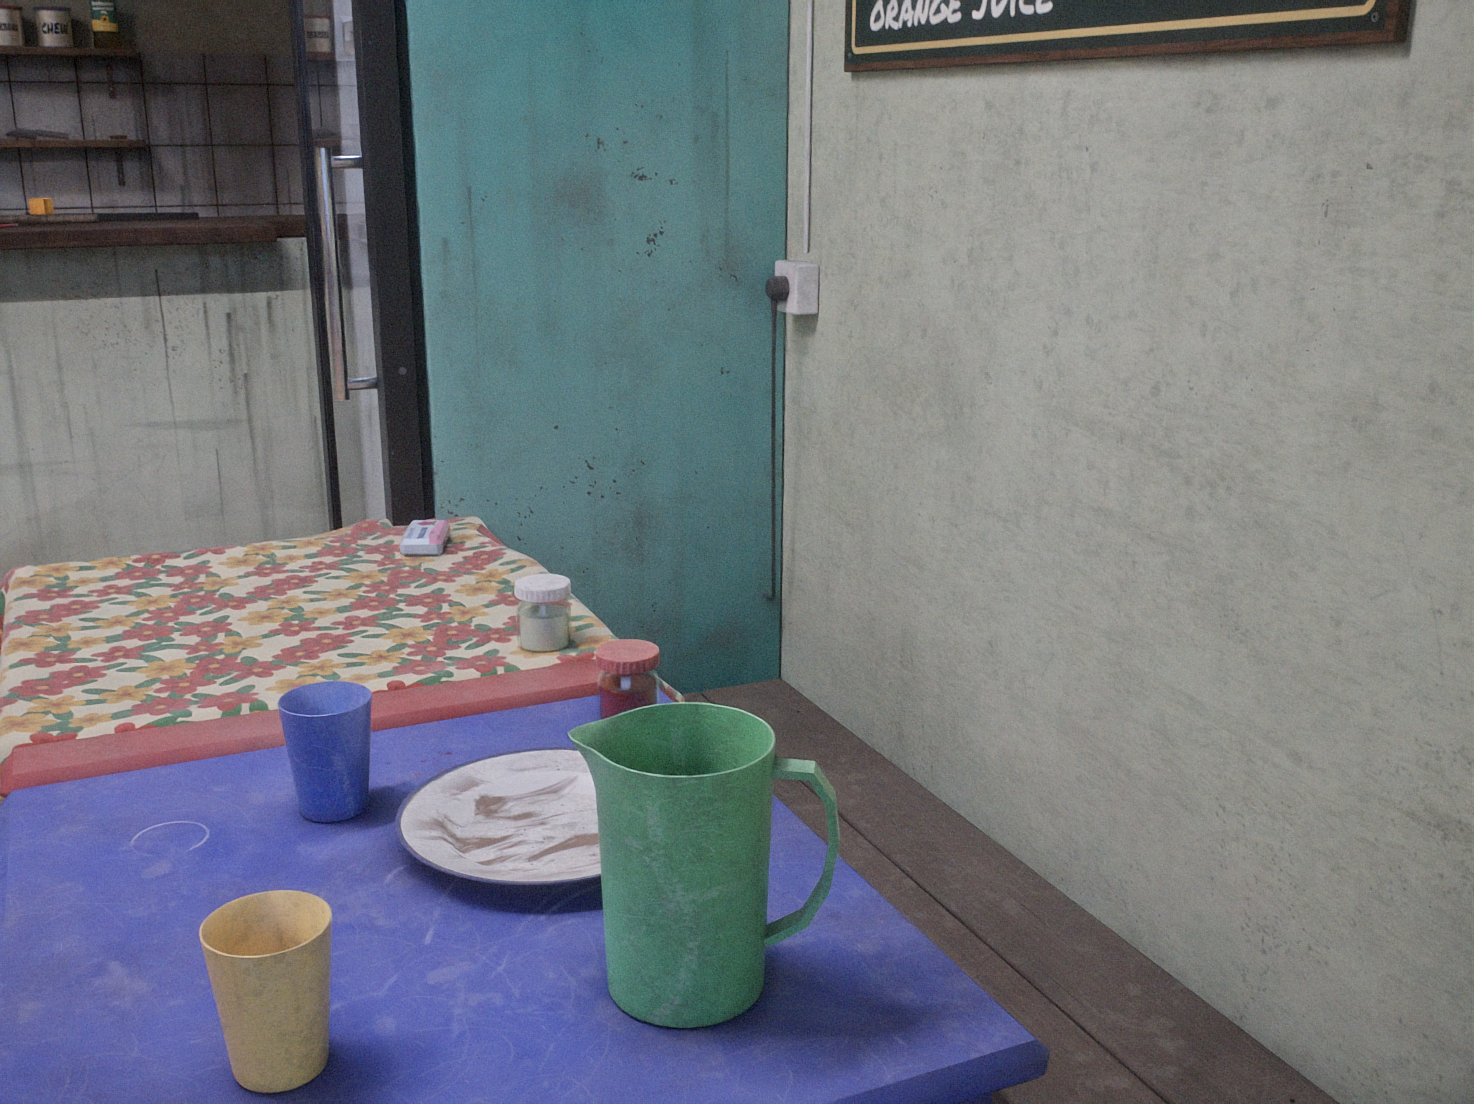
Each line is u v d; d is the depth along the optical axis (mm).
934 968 989
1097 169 1524
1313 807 1350
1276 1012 1427
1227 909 1475
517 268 2028
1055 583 1677
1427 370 1179
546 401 2098
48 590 1762
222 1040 906
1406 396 1201
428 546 1903
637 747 967
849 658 2170
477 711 1435
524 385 2078
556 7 1955
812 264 2103
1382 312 1213
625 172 2057
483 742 1344
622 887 903
